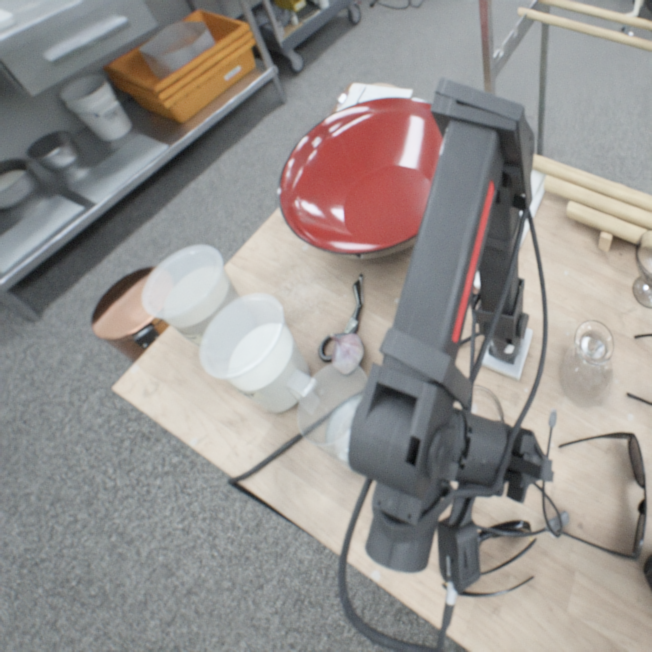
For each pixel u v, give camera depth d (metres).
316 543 1.271
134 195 2.087
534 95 2.629
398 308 0.322
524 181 0.408
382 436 0.293
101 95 1.901
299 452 0.641
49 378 1.551
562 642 0.520
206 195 2.094
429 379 0.305
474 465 0.392
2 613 1.168
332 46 2.932
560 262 0.854
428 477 0.315
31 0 1.520
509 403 0.688
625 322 0.777
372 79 2.704
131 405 1.499
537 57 2.888
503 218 0.461
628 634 0.525
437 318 0.315
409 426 0.295
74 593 1.195
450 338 0.320
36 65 1.474
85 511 1.310
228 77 2.236
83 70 2.048
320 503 0.602
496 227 0.475
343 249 0.787
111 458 1.398
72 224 1.704
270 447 0.644
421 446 0.288
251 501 1.332
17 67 1.432
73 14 1.523
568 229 0.905
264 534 1.282
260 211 2.038
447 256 0.327
